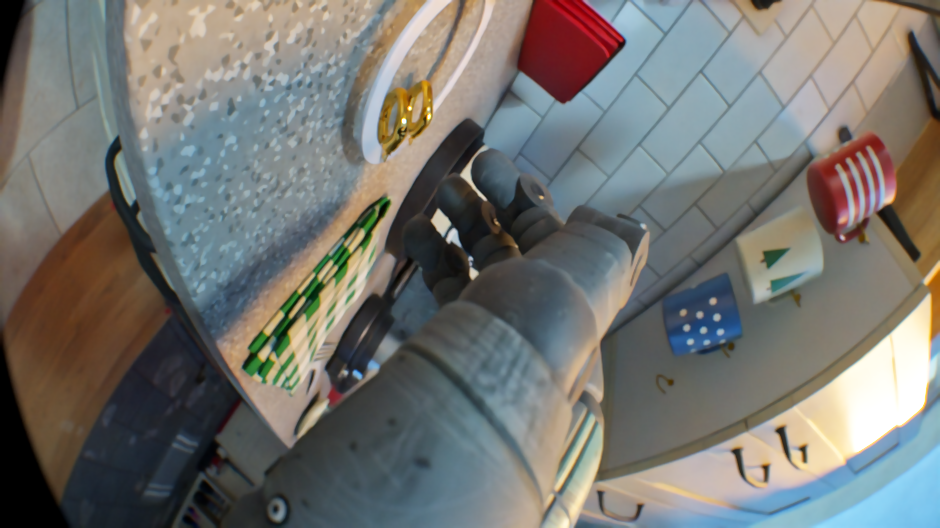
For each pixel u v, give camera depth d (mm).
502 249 138
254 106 61
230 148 59
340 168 133
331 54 81
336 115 105
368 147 117
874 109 313
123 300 510
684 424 393
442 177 301
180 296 81
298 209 114
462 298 55
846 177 208
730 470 372
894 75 264
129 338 554
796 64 353
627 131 501
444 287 142
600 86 479
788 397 266
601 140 522
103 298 397
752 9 340
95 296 354
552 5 260
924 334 145
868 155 191
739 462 302
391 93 126
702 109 445
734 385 355
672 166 506
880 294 200
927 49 191
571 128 526
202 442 1353
